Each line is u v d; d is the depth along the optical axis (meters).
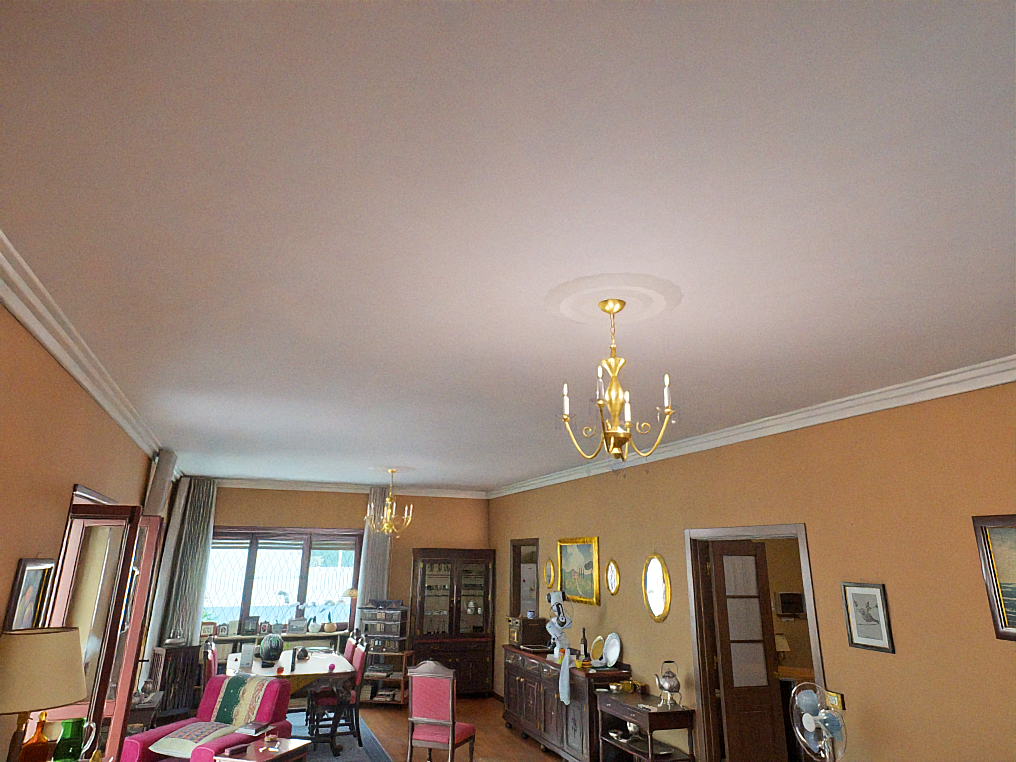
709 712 5.362
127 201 2.055
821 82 1.505
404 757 6.664
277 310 2.926
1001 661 3.377
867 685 4.035
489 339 3.263
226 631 8.946
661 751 5.488
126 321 3.101
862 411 4.230
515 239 2.240
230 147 1.772
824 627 4.358
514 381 4.025
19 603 3.284
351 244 2.297
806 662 7.408
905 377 3.805
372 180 1.907
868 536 4.126
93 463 4.383
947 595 3.649
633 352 3.430
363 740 7.245
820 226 2.133
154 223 2.185
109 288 2.723
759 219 2.092
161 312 2.978
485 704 9.096
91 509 4.143
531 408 4.736
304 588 9.583
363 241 2.274
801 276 2.500
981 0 1.298
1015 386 3.447
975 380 3.605
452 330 3.142
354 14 1.335
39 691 2.649
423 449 6.596
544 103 1.577
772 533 4.841
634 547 6.542
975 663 3.487
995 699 3.387
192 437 6.092
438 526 10.275
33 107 1.643
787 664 7.314
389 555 9.898
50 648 2.729
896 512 3.971
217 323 3.104
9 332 2.728
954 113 1.609
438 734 5.634
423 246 2.302
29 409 3.067
